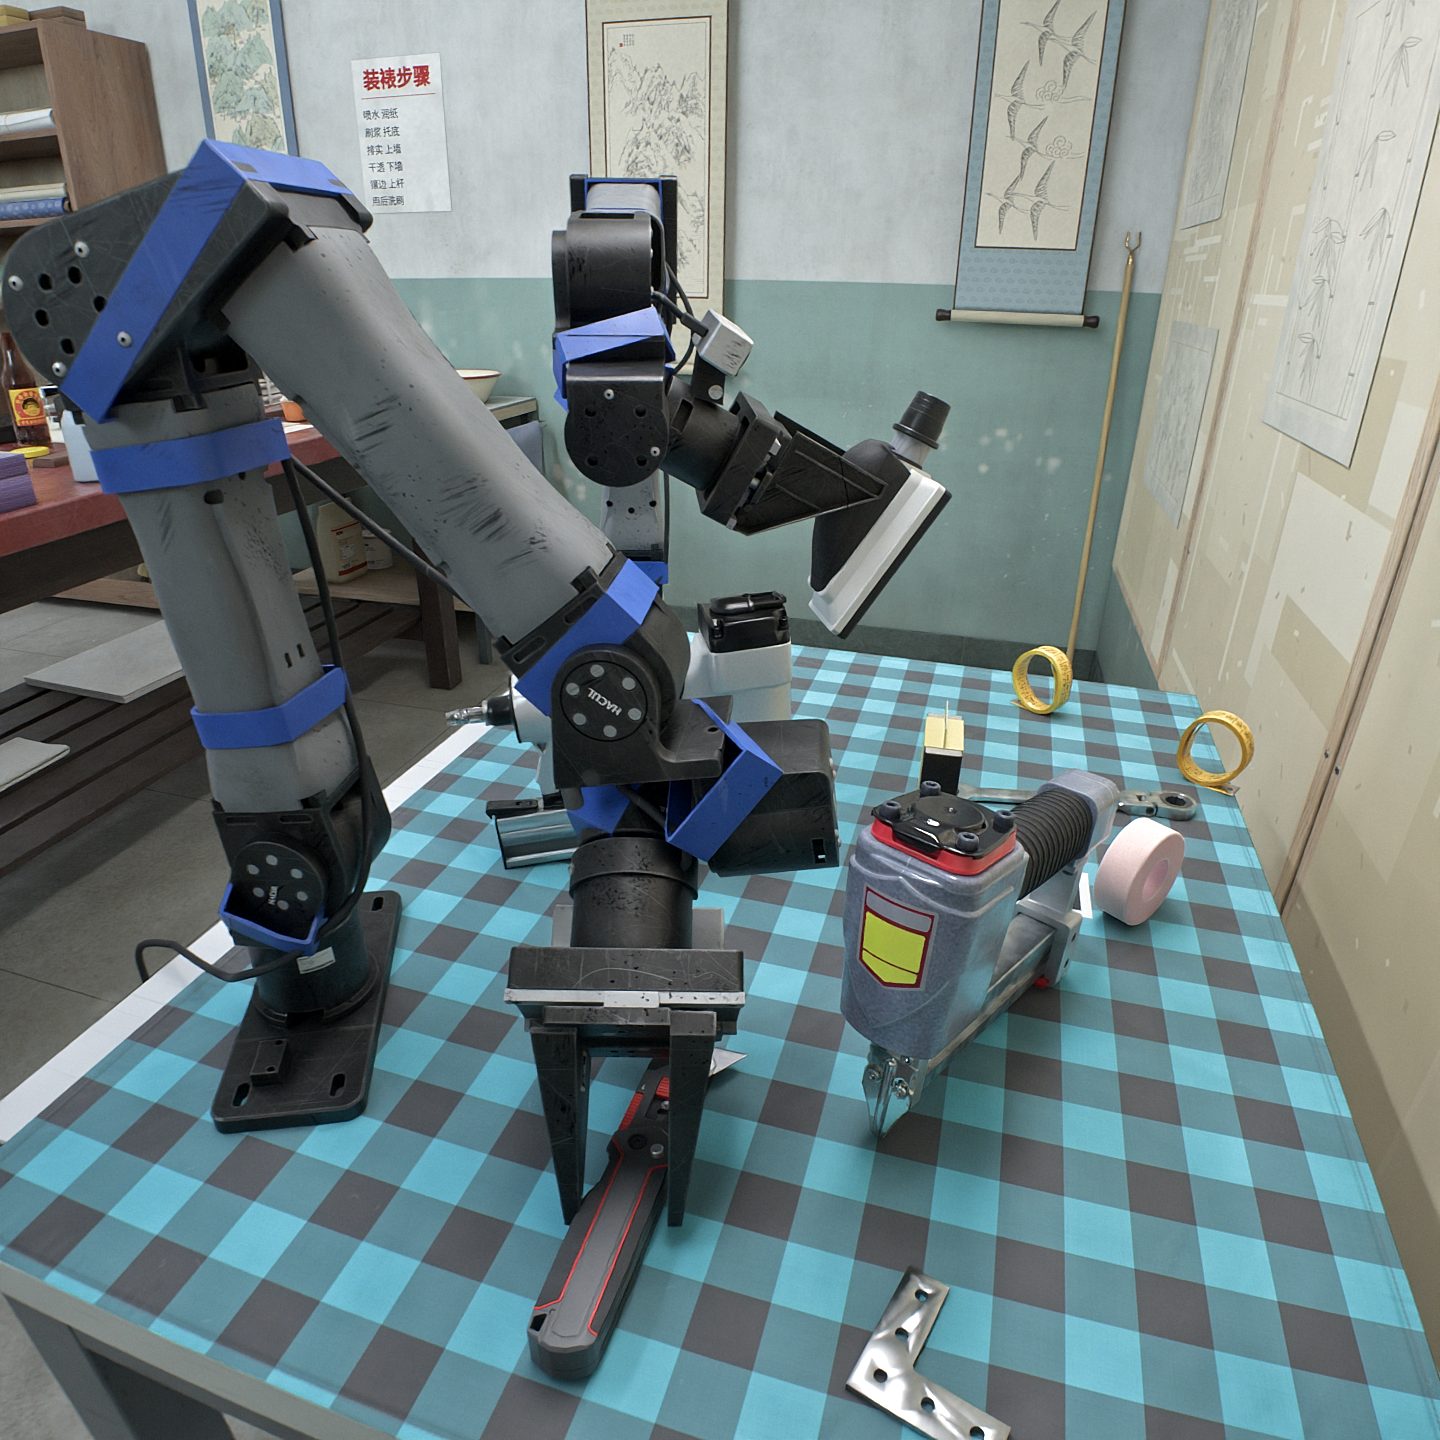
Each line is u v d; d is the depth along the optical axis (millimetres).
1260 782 1056
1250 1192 427
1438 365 735
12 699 2091
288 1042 485
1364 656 823
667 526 848
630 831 426
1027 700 920
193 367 375
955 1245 405
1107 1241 406
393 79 2617
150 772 1792
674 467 616
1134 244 2315
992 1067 500
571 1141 387
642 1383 350
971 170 2292
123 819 2038
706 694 622
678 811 429
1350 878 791
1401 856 707
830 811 415
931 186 2385
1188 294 1775
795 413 2730
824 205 2472
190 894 1797
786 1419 339
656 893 413
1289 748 979
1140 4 2094
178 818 2047
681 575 3049
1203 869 671
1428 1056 625
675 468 617
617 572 403
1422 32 800
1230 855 688
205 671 417
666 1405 343
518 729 604
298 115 2735
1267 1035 520
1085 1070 498
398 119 2663
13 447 1812
